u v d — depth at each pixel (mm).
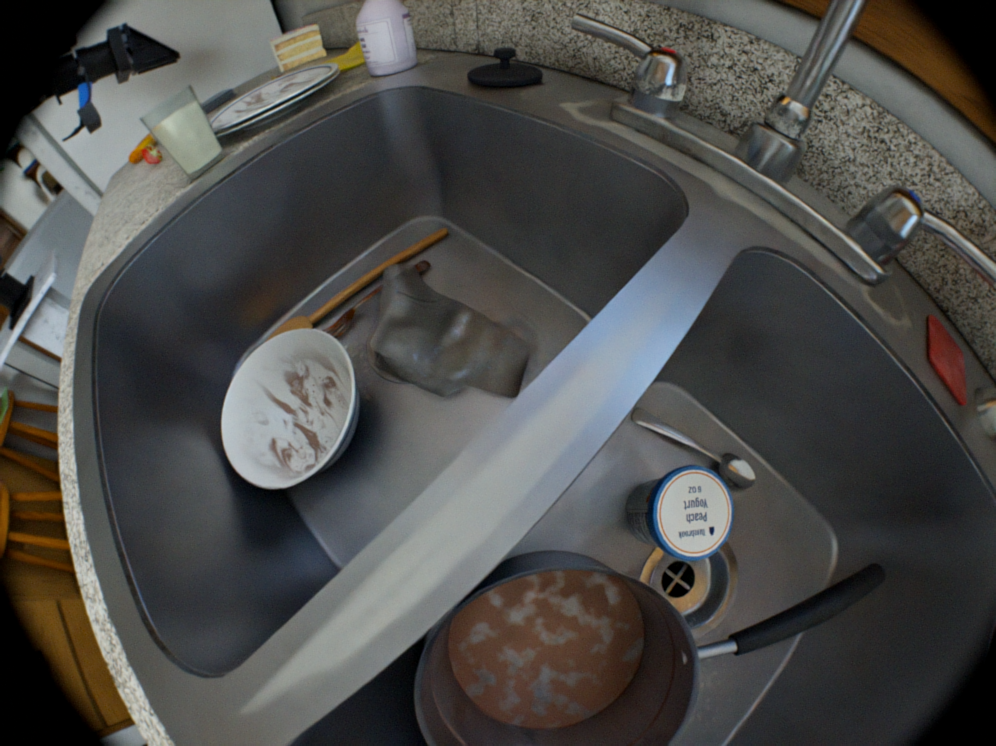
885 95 99
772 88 158
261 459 247
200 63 370
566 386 114
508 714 187
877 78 95
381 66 279
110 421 117
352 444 293
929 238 127
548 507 97
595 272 297
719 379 267
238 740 52
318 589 191
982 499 85
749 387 243
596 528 262
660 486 203
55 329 271
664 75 156
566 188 247
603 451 291
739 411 270
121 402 135
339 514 264
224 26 344
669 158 185
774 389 222
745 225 156
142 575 81
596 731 162
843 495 211
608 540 257
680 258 141
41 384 646
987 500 81
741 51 152
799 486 257
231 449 224
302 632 76
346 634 77
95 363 124
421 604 83
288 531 226
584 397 112
